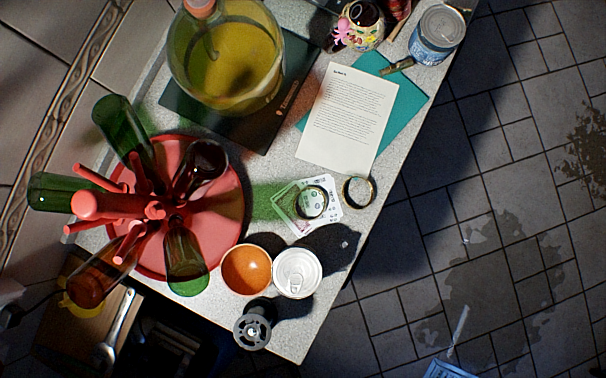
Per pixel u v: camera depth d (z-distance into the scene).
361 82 0.860
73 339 0.865
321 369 1.654
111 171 0.858
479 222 1.675
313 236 0.854
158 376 1.588
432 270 1.671
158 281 0.851
